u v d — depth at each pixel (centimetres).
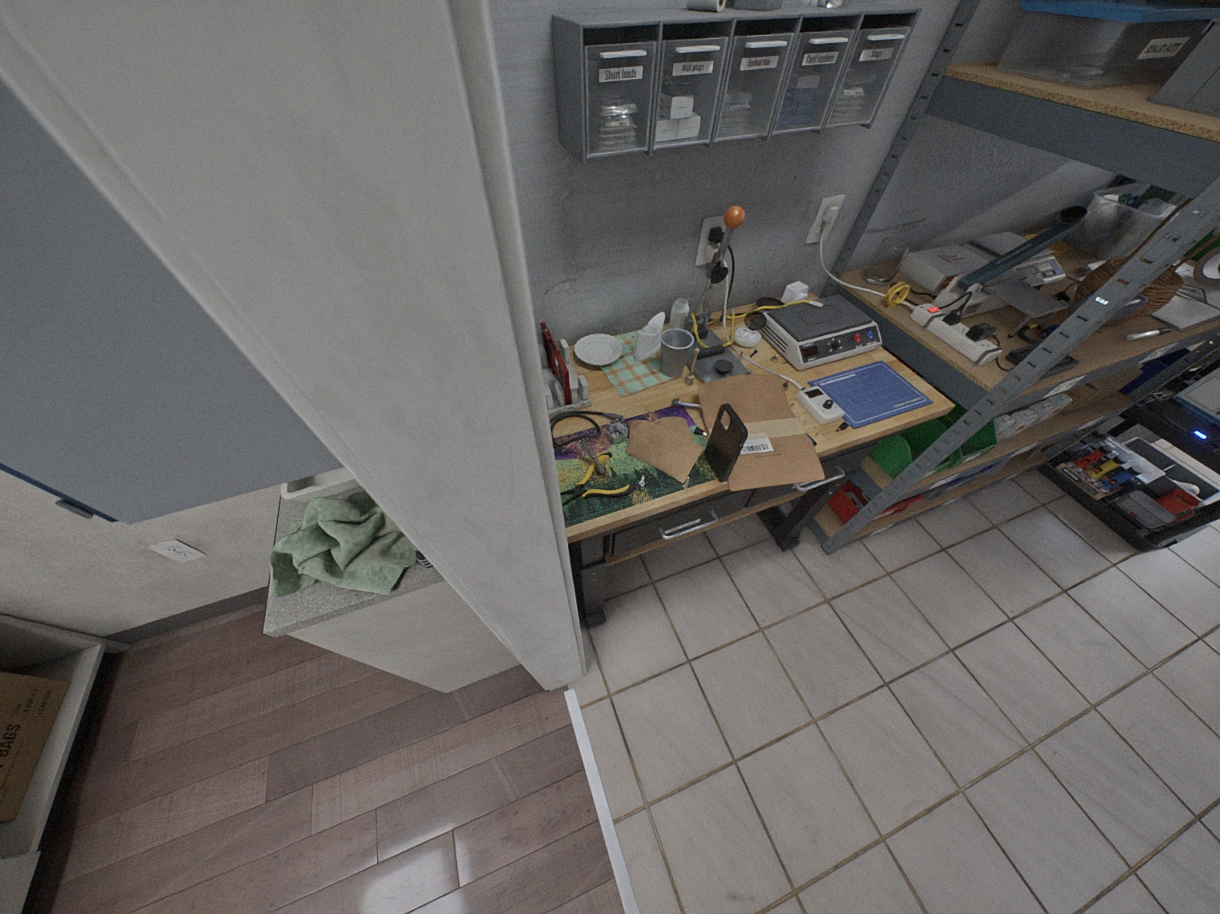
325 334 19.8
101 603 122.6
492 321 22.5
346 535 63.7
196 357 28.9
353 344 20.7
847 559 161.2
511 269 21.3
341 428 24.4
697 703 131.3
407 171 16.1
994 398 92.5
